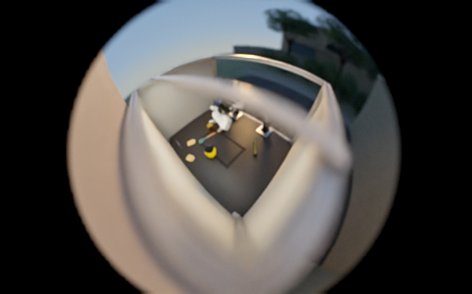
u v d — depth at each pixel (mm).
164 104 804
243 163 894
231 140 1034
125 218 62
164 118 899
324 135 97
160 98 728
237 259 65
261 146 984
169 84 710
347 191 1184
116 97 203
